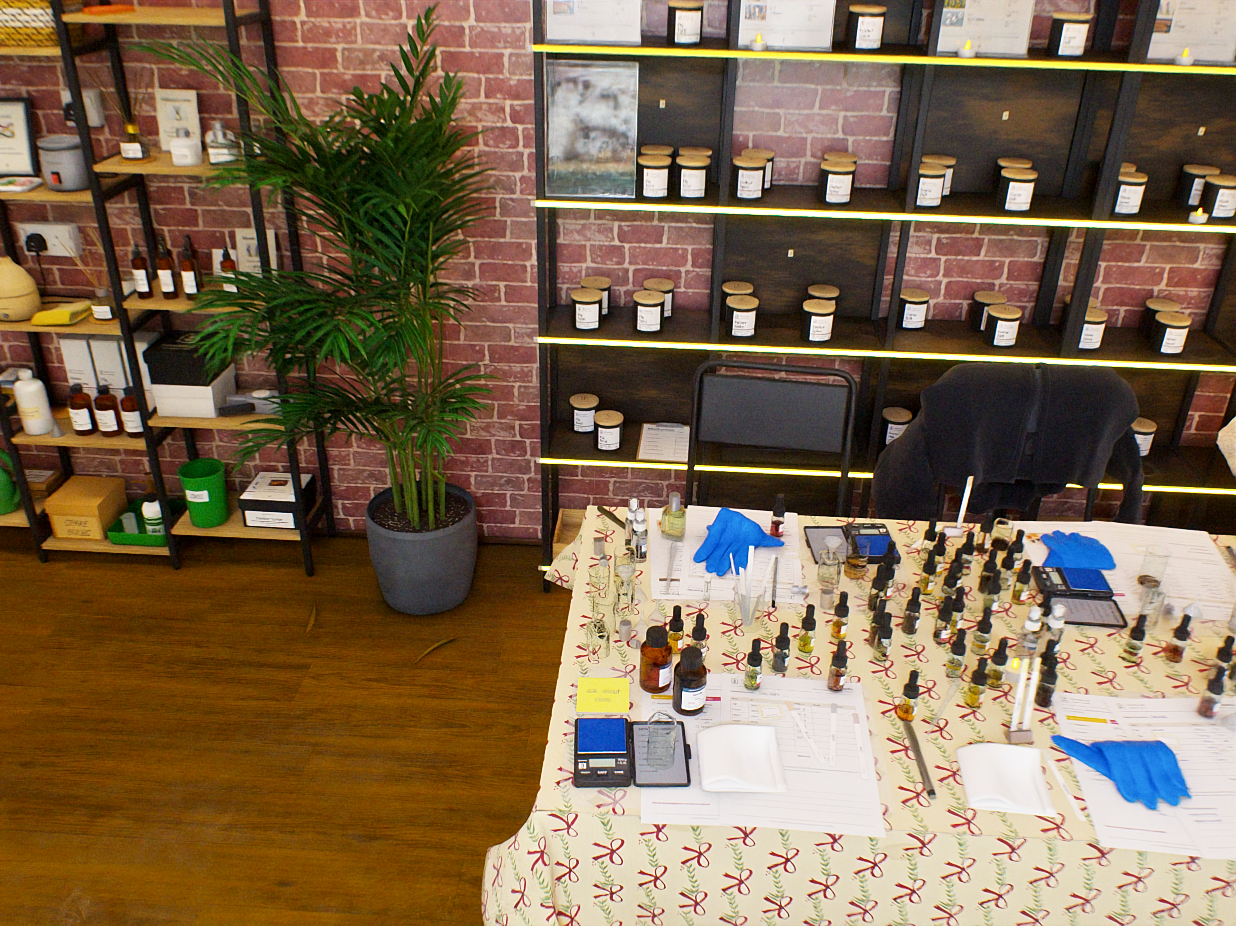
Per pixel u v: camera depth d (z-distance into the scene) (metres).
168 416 2.899
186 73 2.662
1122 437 2.549
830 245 2.760
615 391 2.992
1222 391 2.917
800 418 2.489
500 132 2.690
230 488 3.242
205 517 3.027
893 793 1.391
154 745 2.466
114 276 2.677
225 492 3.053
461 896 2.114
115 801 2.311
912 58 2.306
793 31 2.364
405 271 2.425
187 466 3.040
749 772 1.406
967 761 1.420
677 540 1.925
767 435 2.512
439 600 2.909
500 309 2.918
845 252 2.766
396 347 2.353
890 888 1.391
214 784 2.363
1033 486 2.654
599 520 1.985
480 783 2.385
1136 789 1.391
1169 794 1.380
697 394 2.516
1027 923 1.409
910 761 1.444
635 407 3.012
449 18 2.568
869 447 2.771
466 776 2.403
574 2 2.360
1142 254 2.749
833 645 1.667
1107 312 2.828
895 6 2.480
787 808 1.360
